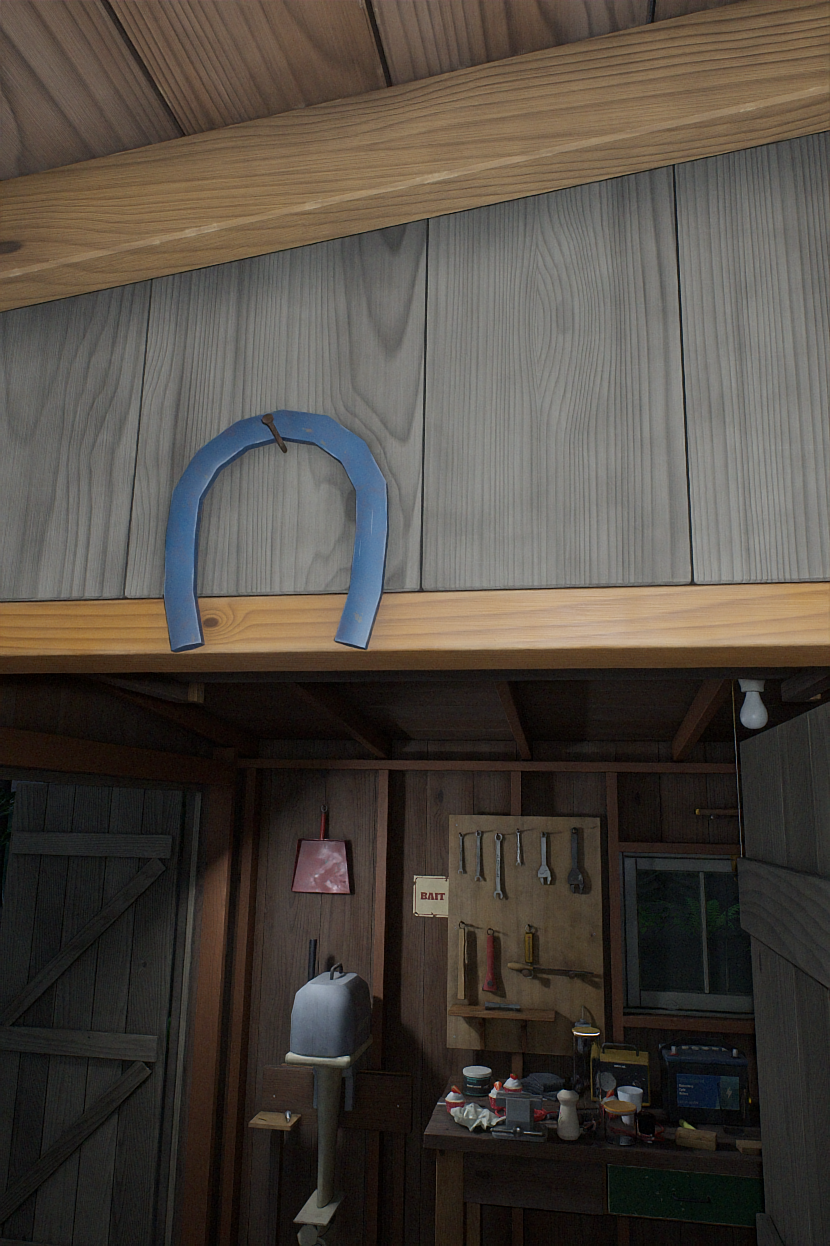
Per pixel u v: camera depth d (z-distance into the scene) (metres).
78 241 0.684
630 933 3.486
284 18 0.603
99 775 2.784
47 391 0.746
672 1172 2.677
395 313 0.704
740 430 0.636
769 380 0.639
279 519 0.685
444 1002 3.576
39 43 0.600
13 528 0.725
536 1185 2.753
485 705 3.123
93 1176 3.314
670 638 0.614
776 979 1.365
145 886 3.491
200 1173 3.270
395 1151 3.308
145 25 0.596
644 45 0.632
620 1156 2.695
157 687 1.696
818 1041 1.128
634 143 0.629
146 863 3.525
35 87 0.633
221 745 3.596
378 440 0.684
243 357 0.720
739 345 0.649
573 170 0.648
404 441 0.680
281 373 0.711
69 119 0.663
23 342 0.761
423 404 0.686
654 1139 2.779
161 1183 3.288
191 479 0.686
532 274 0.690
